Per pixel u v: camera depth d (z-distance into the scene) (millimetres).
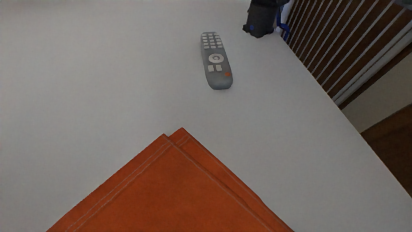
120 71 270
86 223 135
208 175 160
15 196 152
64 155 177
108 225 134
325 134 195
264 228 133
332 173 166
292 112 216
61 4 463
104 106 222
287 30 346
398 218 142
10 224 138
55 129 198
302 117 211
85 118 209
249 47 319
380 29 885
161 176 159
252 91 241
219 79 232
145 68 276
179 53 305
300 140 190
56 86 247
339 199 151
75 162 172
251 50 312
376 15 898
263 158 176
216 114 214
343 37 1102
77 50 311
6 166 170
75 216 138
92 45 322
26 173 165
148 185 154
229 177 161
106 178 162
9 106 222
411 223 139
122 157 176
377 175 165
